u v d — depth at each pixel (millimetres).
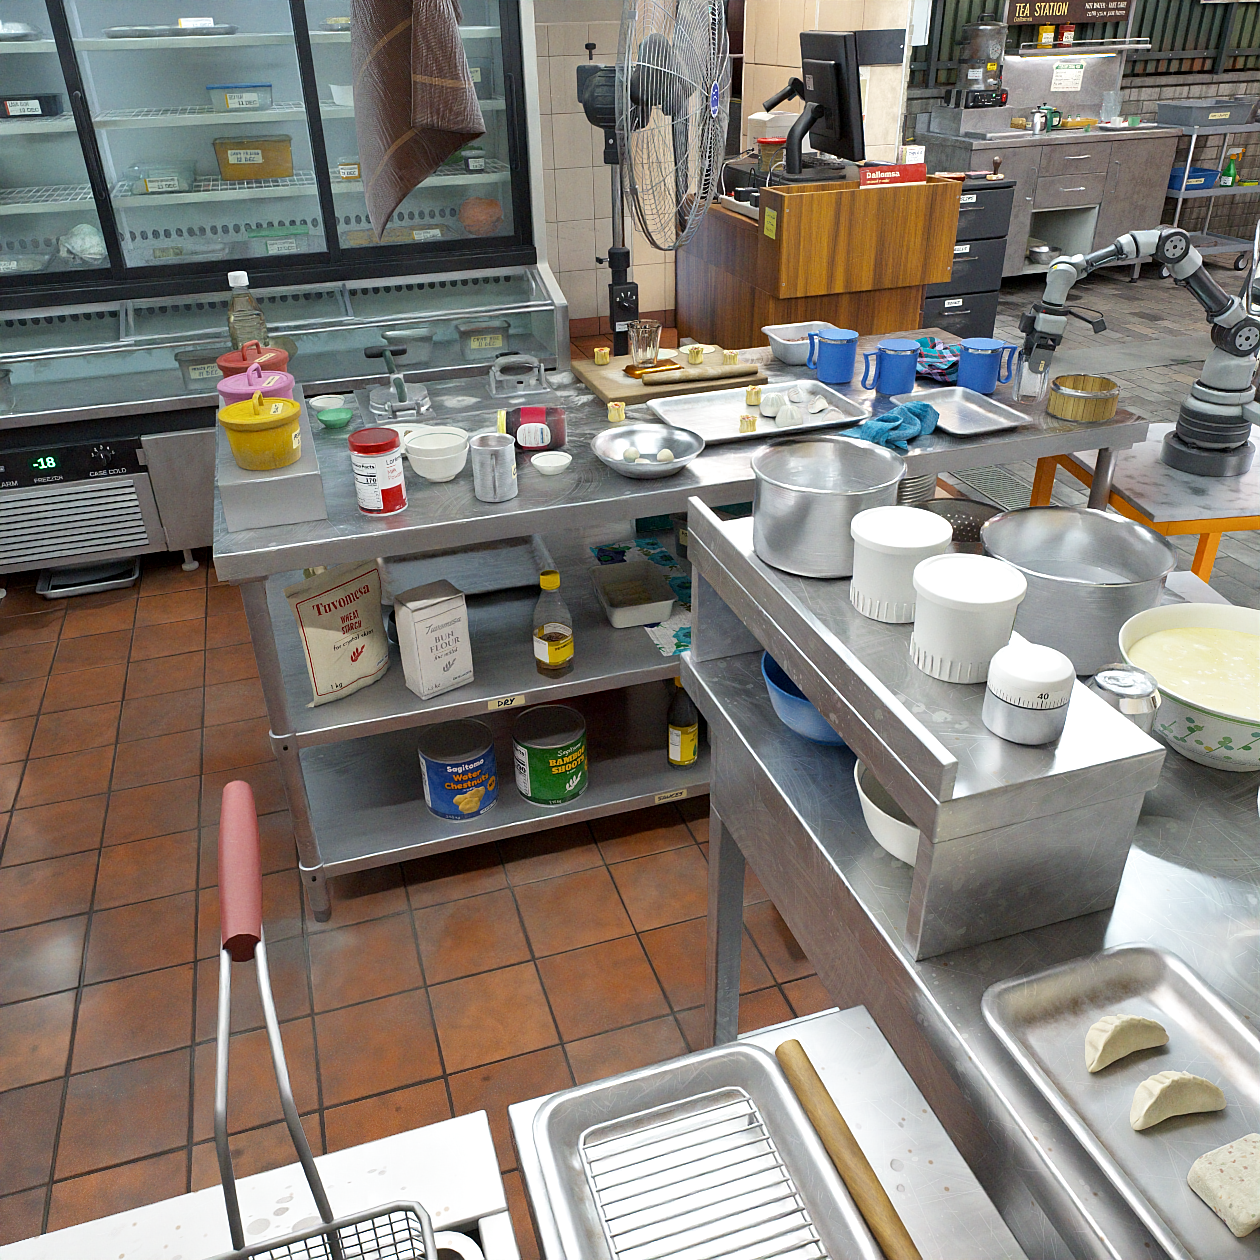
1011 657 831
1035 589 1191
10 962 2091
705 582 1217
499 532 1842
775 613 1006
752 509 2762
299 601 1910
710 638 1256
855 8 3653
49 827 2437
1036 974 820
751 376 2389
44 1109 1806
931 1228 729
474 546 2587
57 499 3274
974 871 834
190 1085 1843
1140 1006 822
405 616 1959
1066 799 820
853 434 2120
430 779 2172
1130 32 6722
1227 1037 781
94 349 3140
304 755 2414
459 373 3471
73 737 2742
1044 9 6308
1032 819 820
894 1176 762
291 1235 547
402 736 2469
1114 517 1304
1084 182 6274
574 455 2060
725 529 1110
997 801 797
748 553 1061
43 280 3216
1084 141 6137
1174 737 1043
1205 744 1018
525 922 2150
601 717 2516
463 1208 747
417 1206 559
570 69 5307
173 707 2851
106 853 2356
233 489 1756
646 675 2119
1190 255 2104
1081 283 6791
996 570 917
